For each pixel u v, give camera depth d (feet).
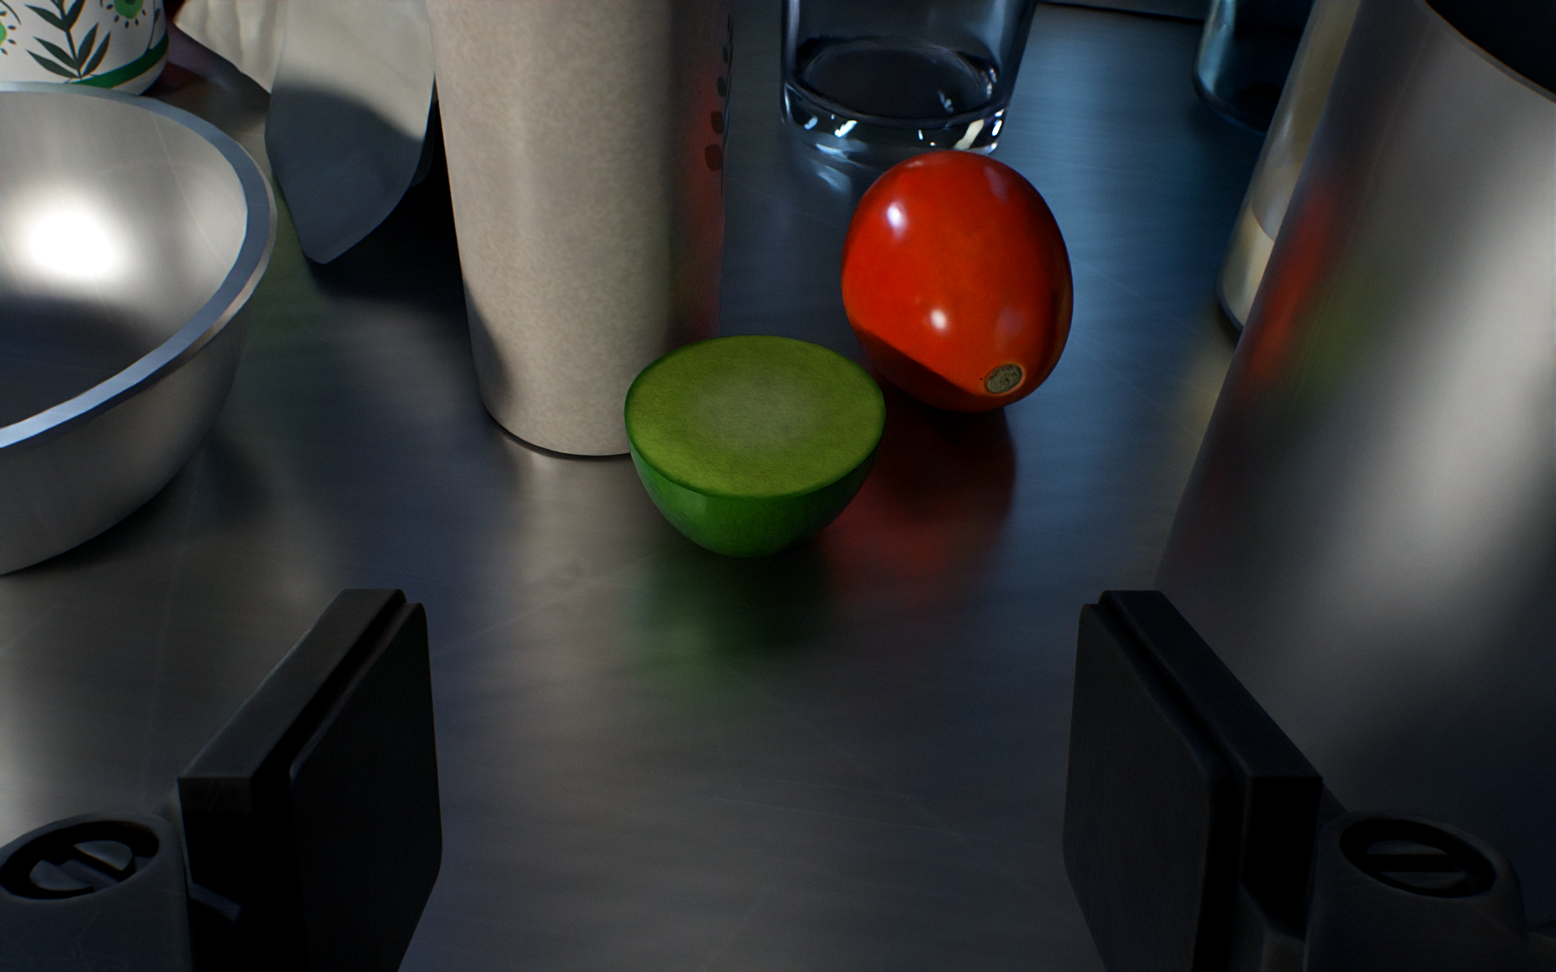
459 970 0.632
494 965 0.635
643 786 0.713
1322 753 0.640
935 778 0.730
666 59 0.712
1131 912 0.359
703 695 0.760
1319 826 0.321
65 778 0.692
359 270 1.039
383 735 0.365
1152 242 1.152
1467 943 0.245
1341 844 0.285
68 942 0.241
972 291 0.846
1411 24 0.484
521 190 0.755
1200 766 0.303
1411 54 0.485
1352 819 0.289
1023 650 0.802
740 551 0.784
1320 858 0.273
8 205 0.920
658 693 0.759
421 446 0.897
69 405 0.660
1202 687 0.336
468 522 0.848
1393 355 0.520
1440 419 0.511
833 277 1.080
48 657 0.748
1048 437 0.951
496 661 0.768
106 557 0.805
